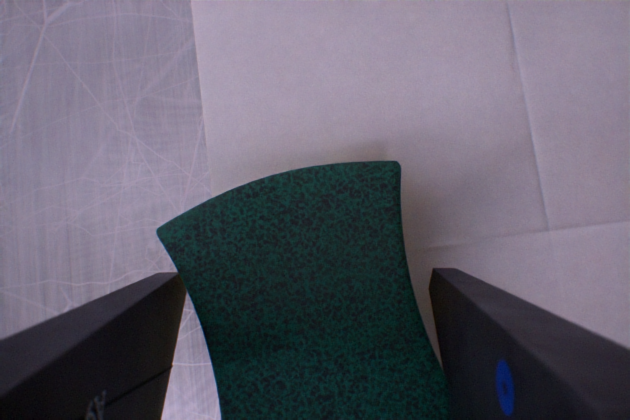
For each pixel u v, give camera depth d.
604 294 0.168
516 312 0.108
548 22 0.180
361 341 0.143
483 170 0.175
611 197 0.171
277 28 0.184
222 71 0.183
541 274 0.170
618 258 0.169
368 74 0.181
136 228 0.179
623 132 0.174
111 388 0.106
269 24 0.185
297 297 0.145
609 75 0.176
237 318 0.146
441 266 0.172
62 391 0.086
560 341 0.089
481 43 0.180
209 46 0.185
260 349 0.144
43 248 0.180
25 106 0.186
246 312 0.146
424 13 0.182
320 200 0.148
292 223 0.148
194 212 0.150
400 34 0.182
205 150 0.181
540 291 0.169
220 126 0.181
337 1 0.184
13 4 0.191
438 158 0.176
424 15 0.182
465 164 0.175
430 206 0.174
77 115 0.185
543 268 0.170
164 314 0.142
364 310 0.144
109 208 0.180
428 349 0.142
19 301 0.178
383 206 0.147
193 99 0.184
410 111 0.178
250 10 0.186
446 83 0.179
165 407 0.171
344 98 0.180
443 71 0.179
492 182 0.174
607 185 0.172
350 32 0.183
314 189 0.149
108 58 0.187
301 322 0.144
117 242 0.179
